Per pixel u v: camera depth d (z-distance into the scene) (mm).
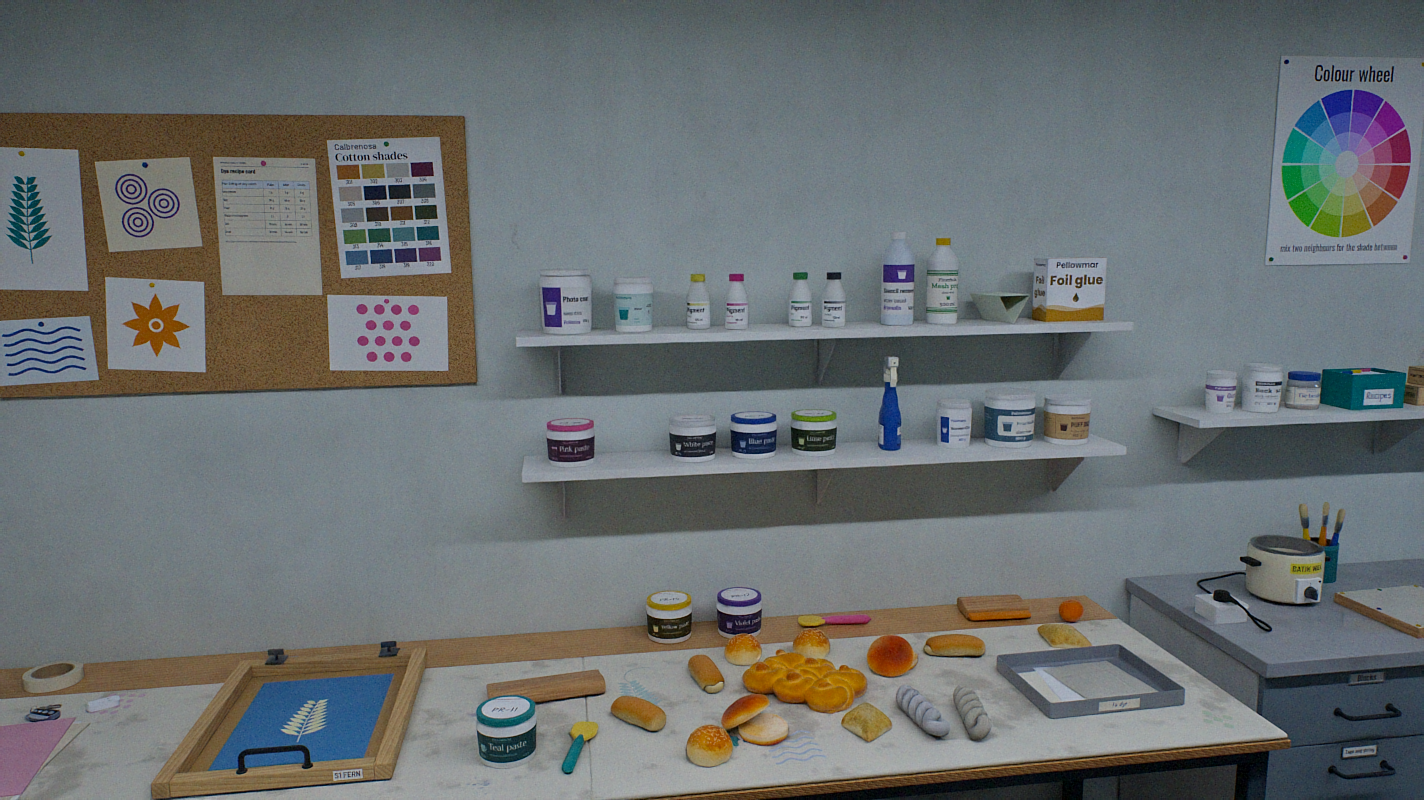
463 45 2262
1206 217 2600
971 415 2462
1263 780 2000
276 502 2357
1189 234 2600
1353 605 2474
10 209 2162
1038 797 2795
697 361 2456
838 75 2400
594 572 2500
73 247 2192
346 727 2012
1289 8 2546
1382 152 2643
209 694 2175
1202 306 2638
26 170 2155
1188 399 2674
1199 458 2706
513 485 2435
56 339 2214
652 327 2398
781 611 2592
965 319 2525
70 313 2213
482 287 2351
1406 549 2851
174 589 2352
